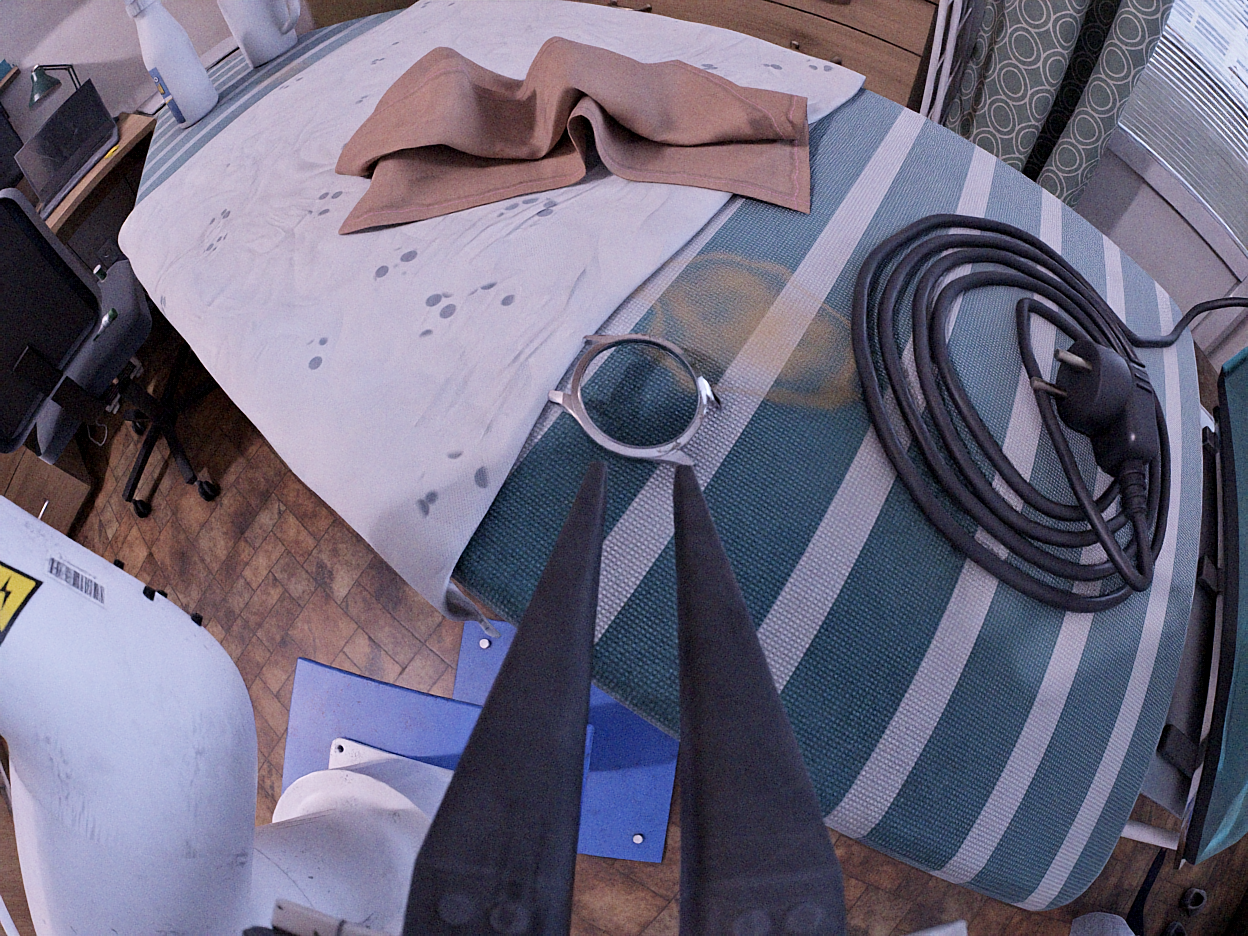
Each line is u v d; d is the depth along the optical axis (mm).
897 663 135
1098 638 128
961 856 107
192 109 305
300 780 228
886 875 759
